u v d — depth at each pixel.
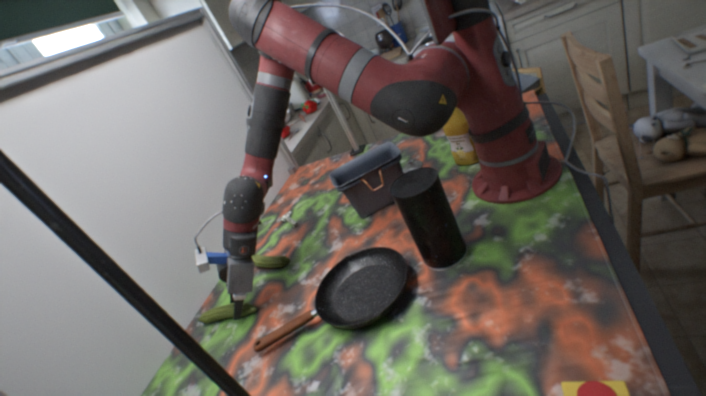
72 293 0.813
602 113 1.324
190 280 1.086
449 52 0.747
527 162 0.839
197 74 1.307
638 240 1.440
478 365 0.587
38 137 0.825
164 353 0.966
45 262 0.783
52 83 0.877
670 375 0.470
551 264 0.679
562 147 0.955
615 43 2.223
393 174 1.044
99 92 0.974
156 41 1.180
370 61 0.691
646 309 0.547
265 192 0.966
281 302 0.943
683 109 1.446
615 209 1.860
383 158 1.122
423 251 0.778
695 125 1.399
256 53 2.915
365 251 0.909
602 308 0.573
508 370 0.560
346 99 0.735
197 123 1.253
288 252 1.129
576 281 0.629
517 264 0.713
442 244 0.750
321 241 1.097
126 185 0.981
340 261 0.914
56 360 0.761
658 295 1.435
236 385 0.448
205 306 1.089
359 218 1.107
